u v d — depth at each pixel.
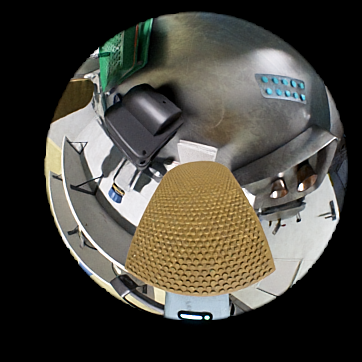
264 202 0.167
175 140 0.173
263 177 0.087
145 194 0.312
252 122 0.080
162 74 0.054
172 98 0.094
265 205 0.158
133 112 0.059
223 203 0.059
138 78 0.051
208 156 0.144
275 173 0.069
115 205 0.203
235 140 0.117
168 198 0.070
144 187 0.322
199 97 0.083
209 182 0.088
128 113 0.058
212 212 0.053
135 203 0.270
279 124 0.054
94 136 0.182
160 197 0.071
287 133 0.051
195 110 0.103
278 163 0.069
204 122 0.115
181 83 0.069
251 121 0.080
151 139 0.080
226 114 0.091
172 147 0.197
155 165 0.278
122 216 0.202
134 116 0.063
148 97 0.056
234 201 0.058
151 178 0.342
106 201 0.175
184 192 0.077
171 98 0.094
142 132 0.072
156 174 0.328
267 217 0.239
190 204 0.062
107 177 0.223
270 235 0.309
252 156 0.122
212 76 0.051
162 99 0.069
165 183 0.093
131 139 0.063
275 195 0.127
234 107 0.077
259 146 0.101
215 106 0.087
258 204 0.185
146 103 0.058
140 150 0.069
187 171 0.116
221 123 0.105
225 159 0.159
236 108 0.077
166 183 0.094
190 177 0.101
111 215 0.163
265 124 0.070
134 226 0.214
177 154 0.212
